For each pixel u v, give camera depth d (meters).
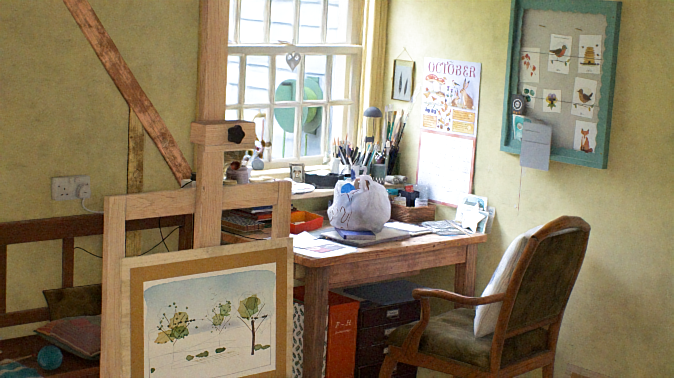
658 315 4.920
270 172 5.582
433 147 5.712
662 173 4.861
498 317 4.783
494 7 5.405
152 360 3.097
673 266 4.855
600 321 5.122
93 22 4.883
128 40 5.015
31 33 4.734
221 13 3.098
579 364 5.215
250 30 9.492
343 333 5.178
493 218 5.481
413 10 5.750
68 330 4.655
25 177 4.813
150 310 3.078
